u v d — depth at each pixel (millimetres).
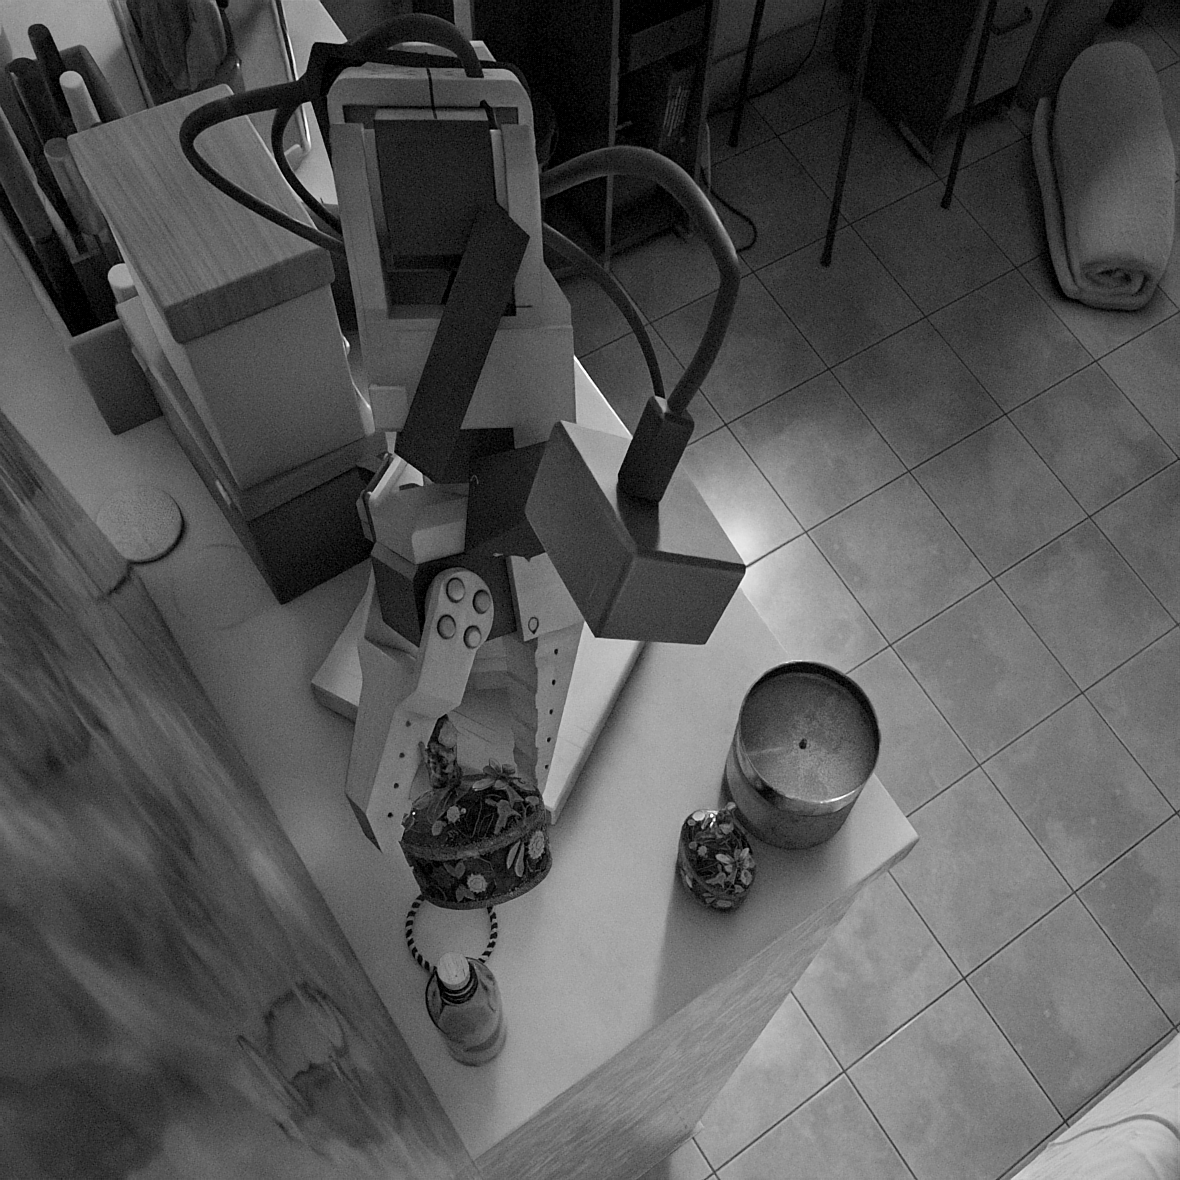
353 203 205
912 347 2032
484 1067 488
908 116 2153
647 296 1997
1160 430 2038
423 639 254
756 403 1949
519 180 207
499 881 312
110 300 569
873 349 2019
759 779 490
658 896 523
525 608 272
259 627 543
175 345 430
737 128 2105
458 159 202
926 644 1832
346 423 482
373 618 276
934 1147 1567
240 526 519
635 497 199
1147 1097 1195
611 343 1954
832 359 2001
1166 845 1765
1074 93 2060
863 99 2223
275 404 452
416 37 218
